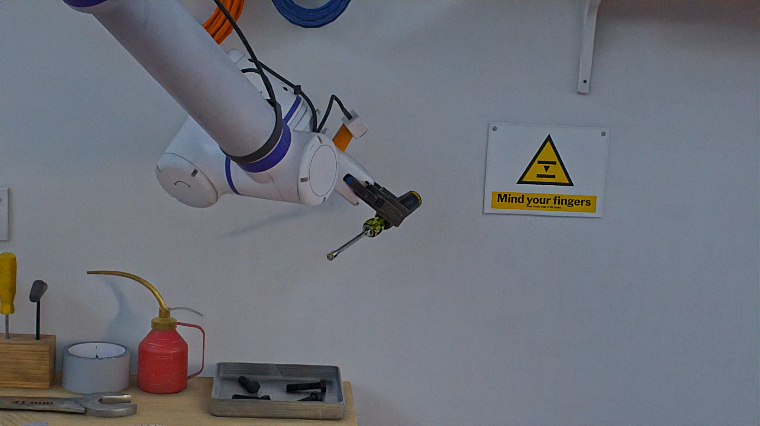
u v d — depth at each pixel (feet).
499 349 7.685
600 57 7.451
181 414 6.830
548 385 7.740
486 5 7.362
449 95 7.428
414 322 7.625
